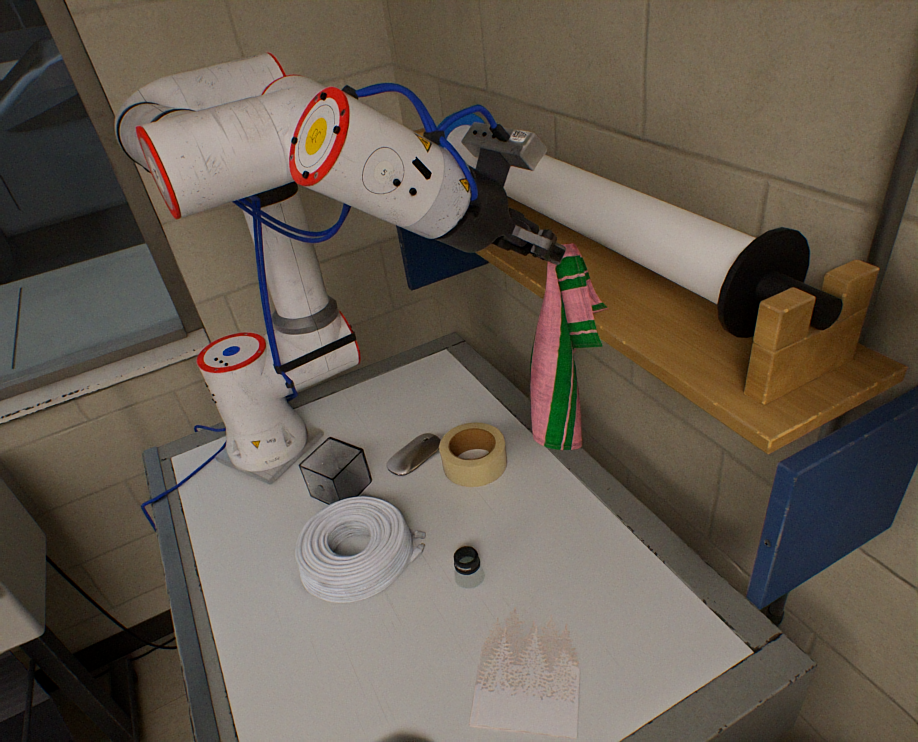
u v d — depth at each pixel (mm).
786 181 686
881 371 617
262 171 567
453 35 1191
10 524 1317
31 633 1250
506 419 1218
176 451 1263
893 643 796
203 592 984
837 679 913
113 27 1220
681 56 747
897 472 657
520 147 587
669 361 672
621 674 801
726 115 722
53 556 1703
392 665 850
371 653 867
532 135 584
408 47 1378
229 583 991
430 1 1219
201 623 937
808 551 651
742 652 804
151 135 525
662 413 1051
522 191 895
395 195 535
